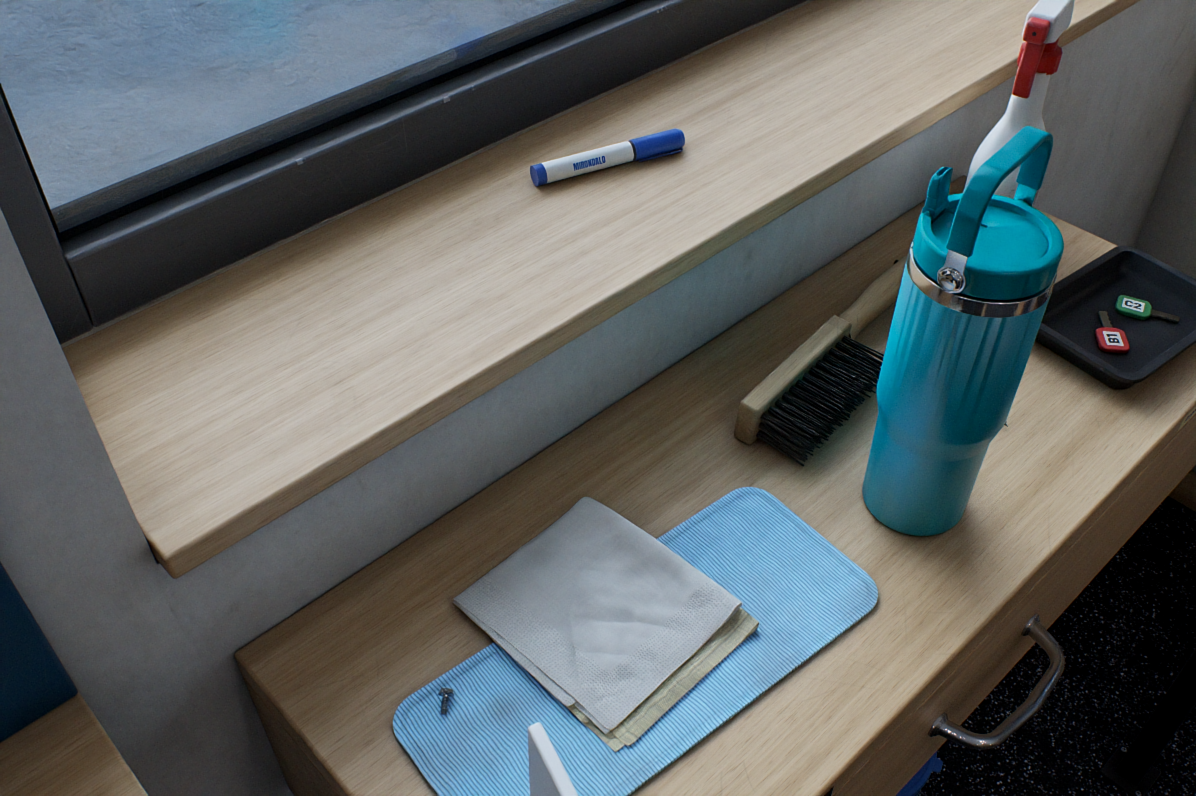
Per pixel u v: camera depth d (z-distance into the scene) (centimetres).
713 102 98.9
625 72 100.5
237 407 70.3
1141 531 187.3
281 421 69.3
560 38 95.1
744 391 90.5
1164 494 104.3
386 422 69.2
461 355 73.9
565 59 94.3
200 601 68.0
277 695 70.0
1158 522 188.7
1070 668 167.7
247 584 70.2
